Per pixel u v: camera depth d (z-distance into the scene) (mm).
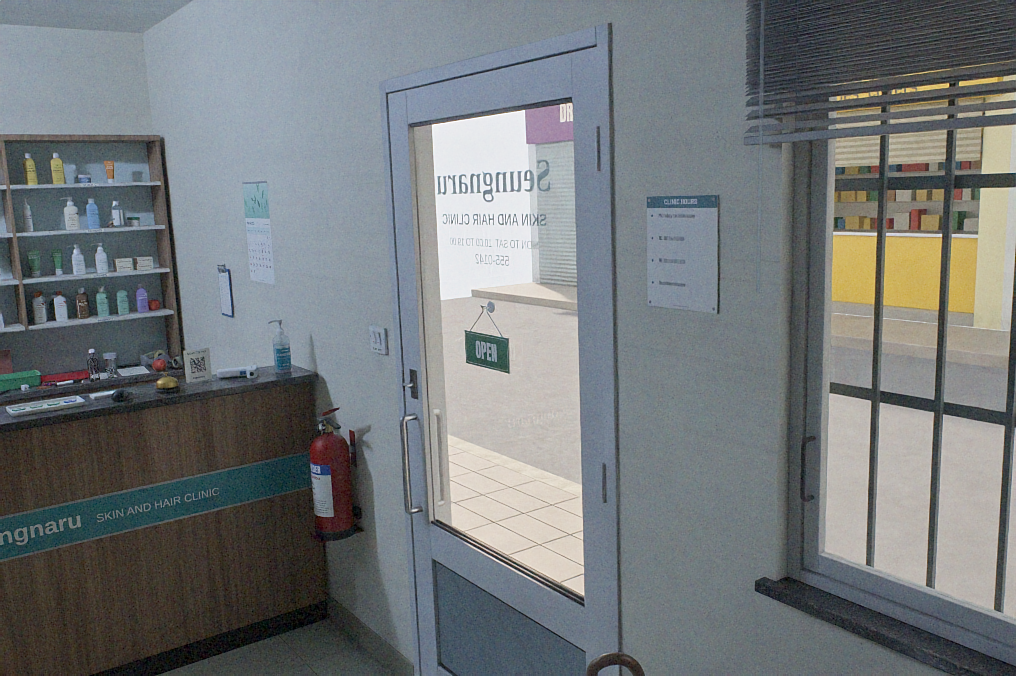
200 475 3352
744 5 1663
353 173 3068
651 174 1915
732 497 1846
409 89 2725
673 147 1853
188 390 3265
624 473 2114
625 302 2034
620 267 2032
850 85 1479
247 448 3453
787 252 1681
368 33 2852
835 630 1679
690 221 1836
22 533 3020
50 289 4817
